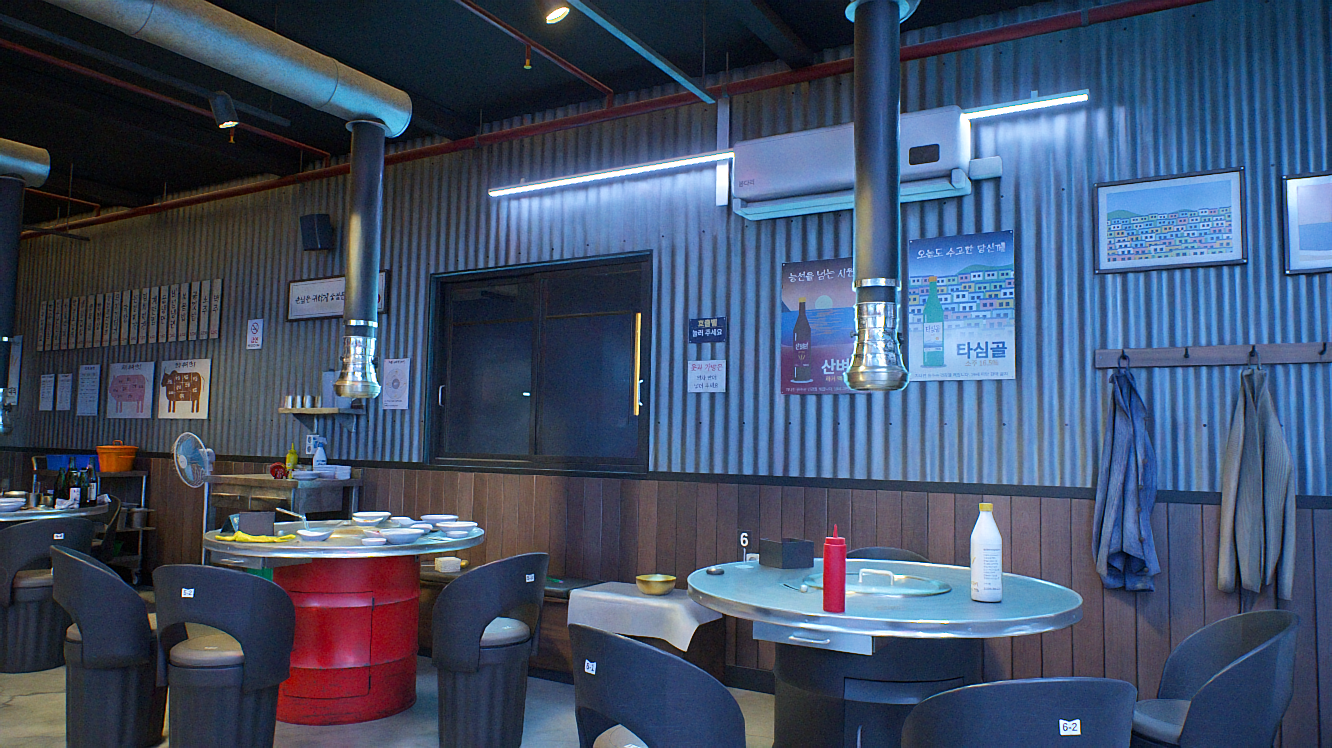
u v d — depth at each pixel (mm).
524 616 3364
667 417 4304
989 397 3548
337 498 5224
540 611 3226
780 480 3966
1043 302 3465
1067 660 3328
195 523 6135
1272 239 3100
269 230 5963
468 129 5015
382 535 3351
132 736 3035
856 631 2055
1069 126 3474
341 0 3650
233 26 3183
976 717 1576
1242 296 3142
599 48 4055
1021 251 3521
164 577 2701
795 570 2844
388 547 3255
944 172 3531
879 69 2623
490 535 4789
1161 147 3310
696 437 4212
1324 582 2953
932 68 3767
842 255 3900
